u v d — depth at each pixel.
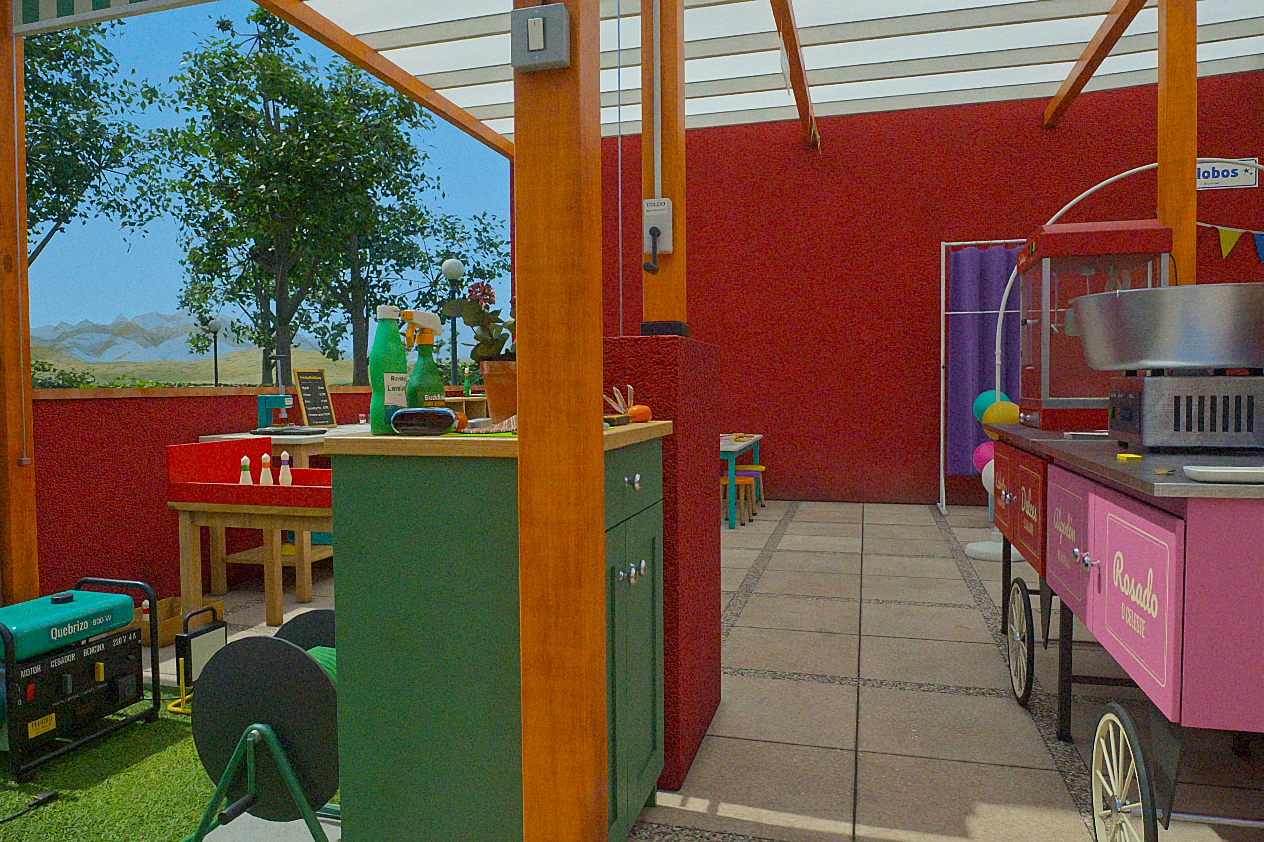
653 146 2.219
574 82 1.146
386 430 1.435
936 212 6.601
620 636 1.589
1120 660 1.619
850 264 6.798
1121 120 6.212
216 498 2.911
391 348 1.443
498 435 1.379
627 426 1.678
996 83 6.056
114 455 3.473
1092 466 1.685
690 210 7.145
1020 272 3.167
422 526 1.394
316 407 4.520
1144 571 1.483
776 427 7.012
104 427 3.426
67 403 3.263
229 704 1.681
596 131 1.218
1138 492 1.569
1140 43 5.206
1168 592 1.363
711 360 2.403
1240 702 1.315
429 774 1.408
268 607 3.426
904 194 6.662
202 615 3.038
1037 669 2.830
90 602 2.321
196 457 3.085
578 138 1.149
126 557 3.530
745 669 2.877
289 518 2.879
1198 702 1.332
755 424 7.060
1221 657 1.321
